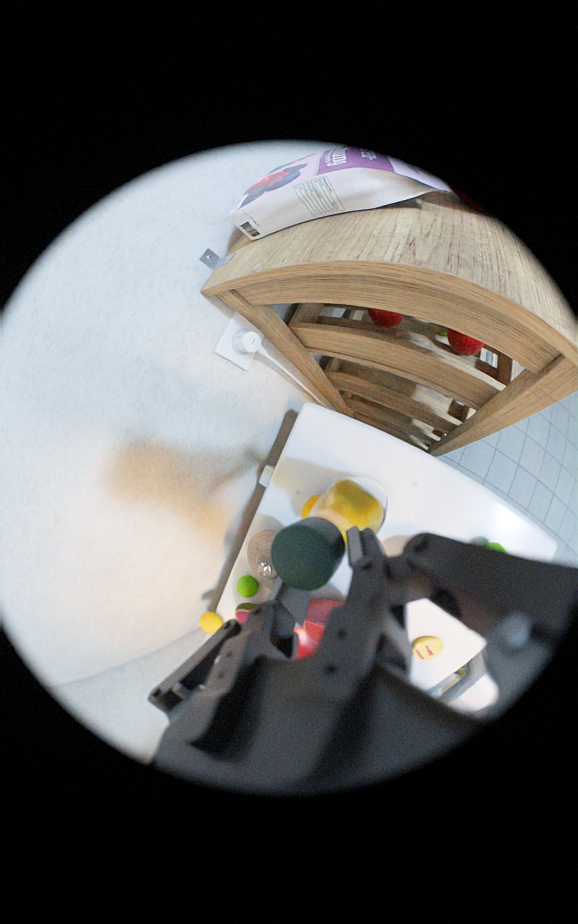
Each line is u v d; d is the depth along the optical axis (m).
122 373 0.179
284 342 0.336
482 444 0.750
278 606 0.075
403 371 0.290
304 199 0.070
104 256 0.065
